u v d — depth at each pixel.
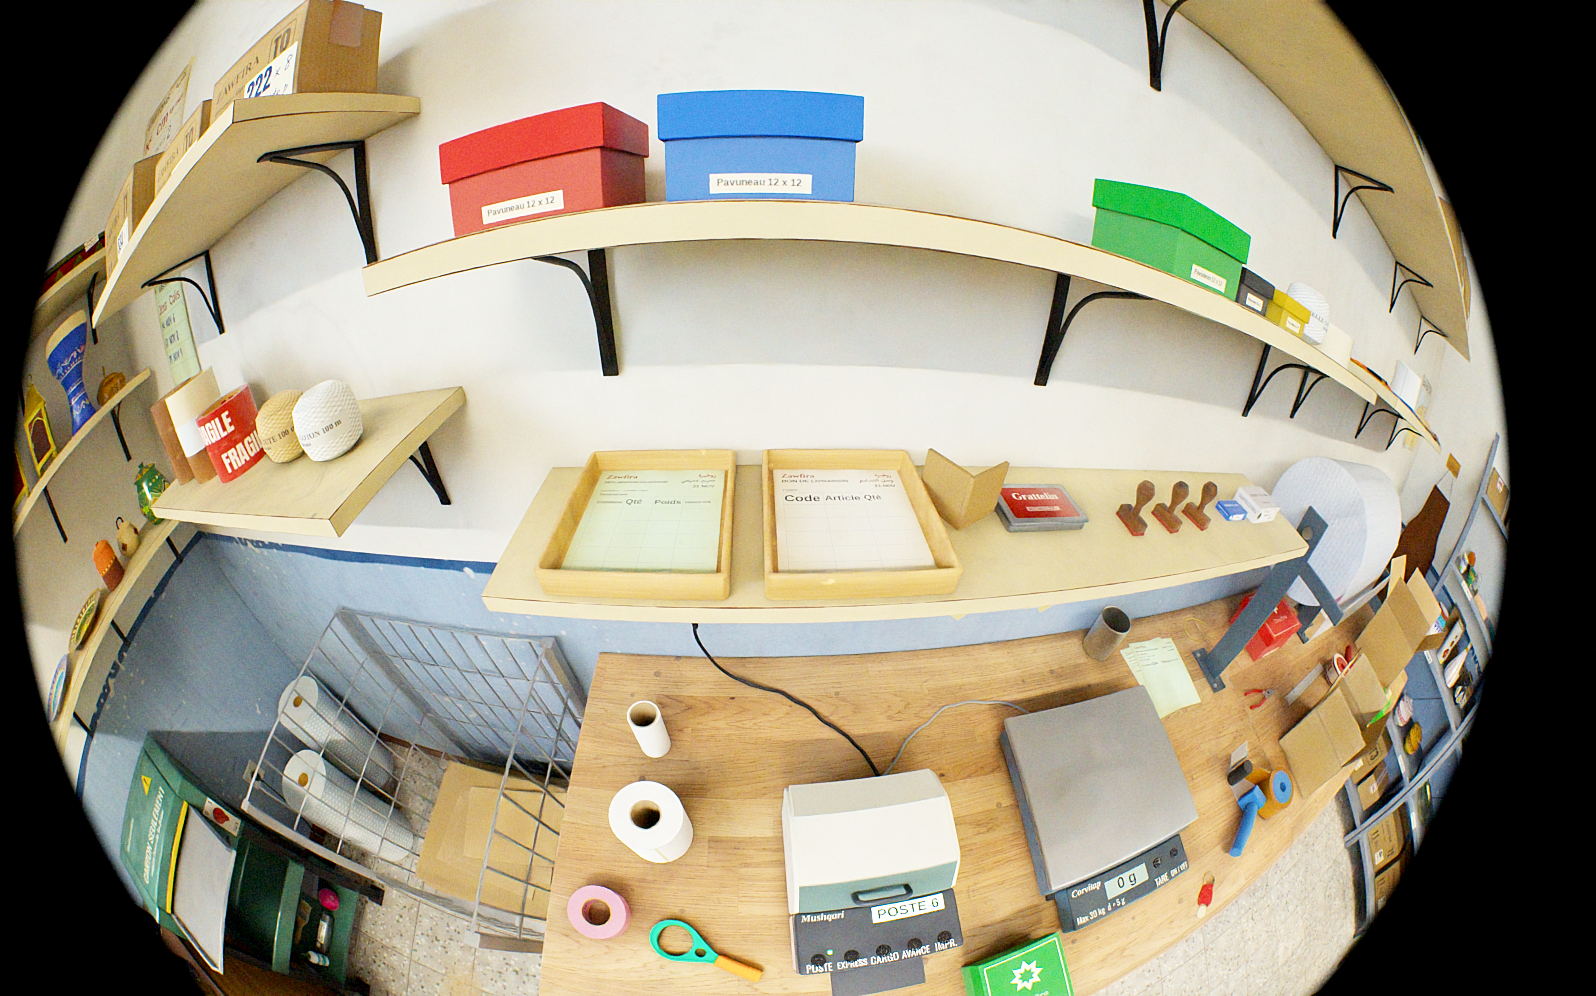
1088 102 0.289
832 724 0.679
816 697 0.727
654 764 0.623
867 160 0.362
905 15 0.263
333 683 1.047
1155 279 0.213
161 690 0.375
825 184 0.238
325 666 0.977
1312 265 0.312
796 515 0.470
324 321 0.412
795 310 0.455
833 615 0.389
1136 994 0.455
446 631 0.786
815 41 0.289
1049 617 0.772
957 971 0.339
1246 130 0.232
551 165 0.220
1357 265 0.259
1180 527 0.452
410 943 0.680
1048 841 0.430
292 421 0.335
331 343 0.432
